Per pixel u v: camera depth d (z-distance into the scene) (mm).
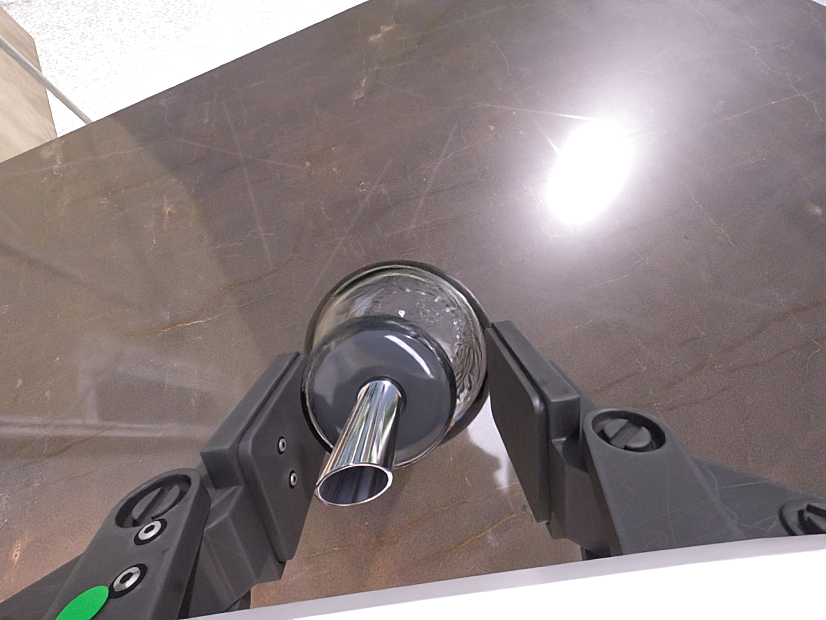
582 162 301
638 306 247
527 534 199
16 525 219
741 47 344
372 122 339
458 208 291
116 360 259
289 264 281
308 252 285
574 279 259
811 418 212
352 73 370
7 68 1478
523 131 320
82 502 222
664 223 272
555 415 56
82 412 245
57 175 341
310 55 387
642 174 292
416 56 374
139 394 247
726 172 287
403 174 310
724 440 210
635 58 348
